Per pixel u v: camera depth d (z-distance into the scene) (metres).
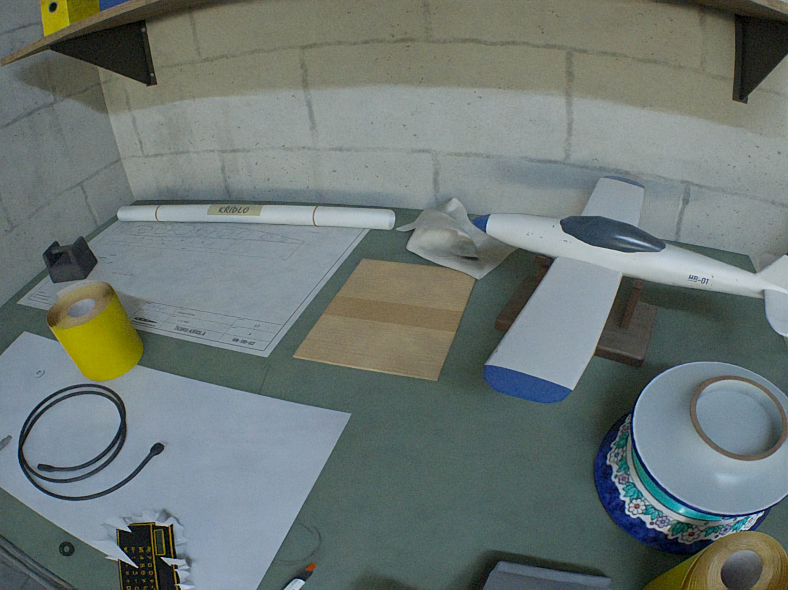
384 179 0.942
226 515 0.456
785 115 0.559
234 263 0.847
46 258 0.813
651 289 0.714
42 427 0.553
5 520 0.422
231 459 0.517
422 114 0.818
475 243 0.845
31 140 0.791
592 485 0.456
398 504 0.464
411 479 0.488
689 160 0.710
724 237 0.786
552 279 0.533
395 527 0.441
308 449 0.526
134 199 1.167
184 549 0.418
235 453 0.523
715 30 0.507
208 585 0.385
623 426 0.485
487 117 0.786
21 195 0.817
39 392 0.609
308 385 0.606
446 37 0.691
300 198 1.031
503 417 0.545
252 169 1.007
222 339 0.684
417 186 0.933
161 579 0.383
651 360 0.592
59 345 0.696
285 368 0.632
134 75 0.831
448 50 0.709
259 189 1.042
